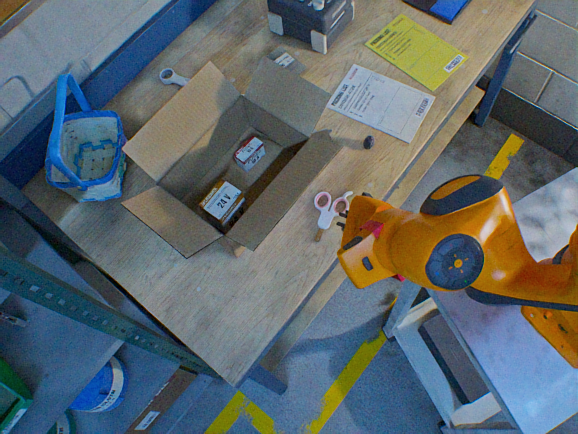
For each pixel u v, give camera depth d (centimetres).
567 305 52.7
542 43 160.0
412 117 107.6
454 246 55.3
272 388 145.0
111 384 118.8
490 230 58.5
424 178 198.7
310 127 94.5
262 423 167.9
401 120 107.6
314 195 102.6
